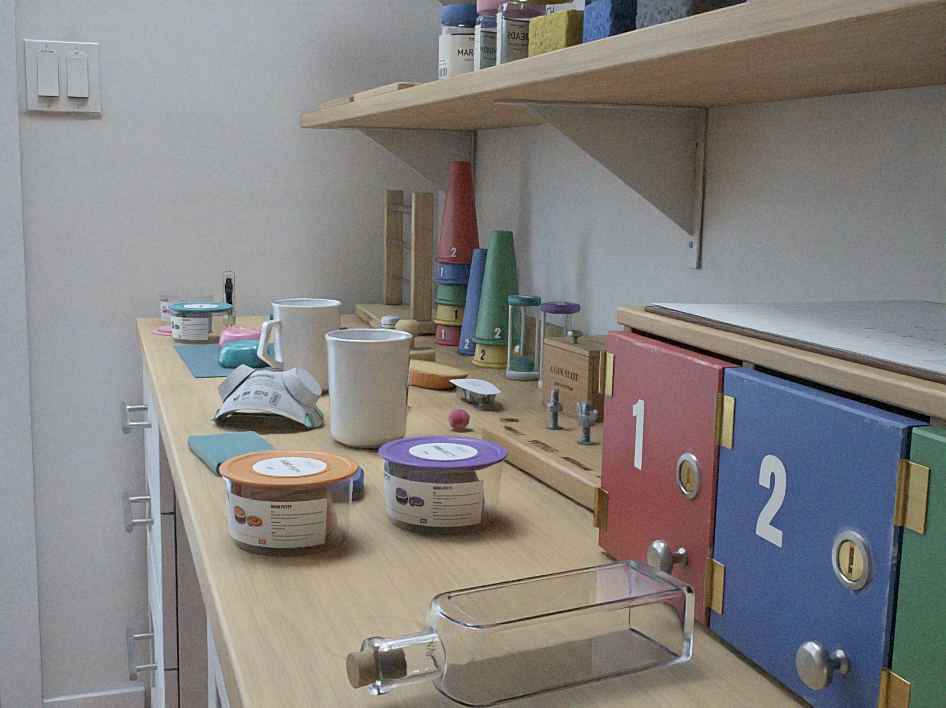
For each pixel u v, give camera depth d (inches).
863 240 37.02
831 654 20.58
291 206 79.29
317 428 44.15
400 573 28.30
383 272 82.15
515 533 31.69
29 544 76.76
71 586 78.64
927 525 18.08
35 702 78.57
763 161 42.41
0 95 71.82
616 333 28.86
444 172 74.22
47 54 72.61
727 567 23.93
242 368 44.62
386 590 27.13
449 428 44.67
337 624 25.02
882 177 36.04
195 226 77.44
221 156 77.25
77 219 74.96
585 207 57.93
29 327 75.08
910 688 18.57
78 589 78.82
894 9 19.68
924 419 25.53
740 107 43.81
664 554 25.19
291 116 78.31
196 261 77.83
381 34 79.37
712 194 45.98
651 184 46.20
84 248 75.39
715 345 25.04
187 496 34.65
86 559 78.67
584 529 32.19
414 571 28.47
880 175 36.13
